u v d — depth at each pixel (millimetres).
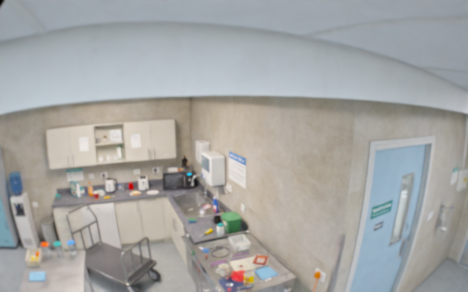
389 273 2400
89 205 3814
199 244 2691
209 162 3472
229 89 607
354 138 1636
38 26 342
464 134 2649
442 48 482
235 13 464
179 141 4859
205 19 503
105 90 499
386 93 834
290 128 2234
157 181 4806
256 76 628
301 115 2087
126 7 380
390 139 1809
